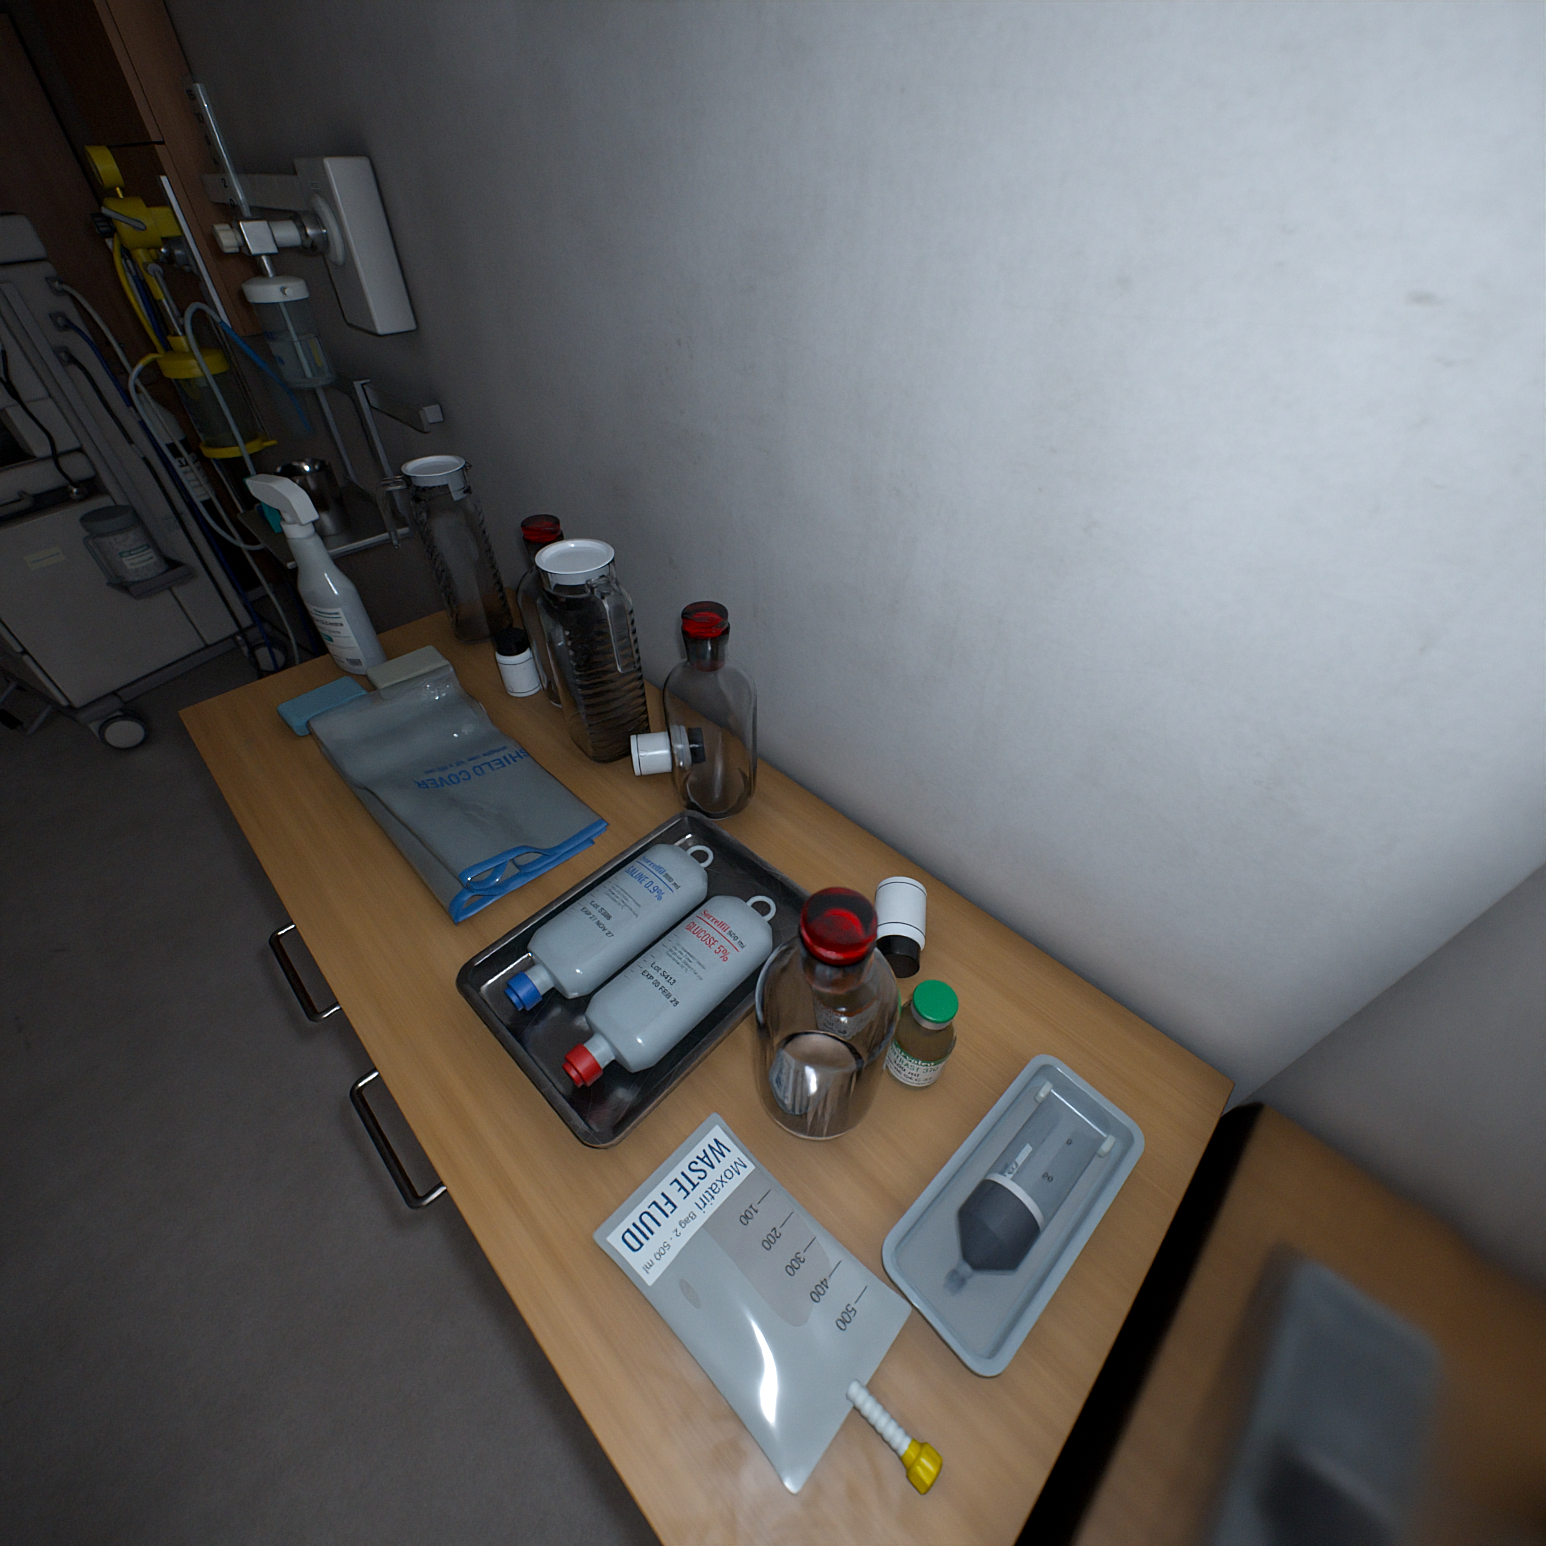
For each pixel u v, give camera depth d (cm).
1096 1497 34.2
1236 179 29.8
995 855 63.2
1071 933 61.1
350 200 80.9
